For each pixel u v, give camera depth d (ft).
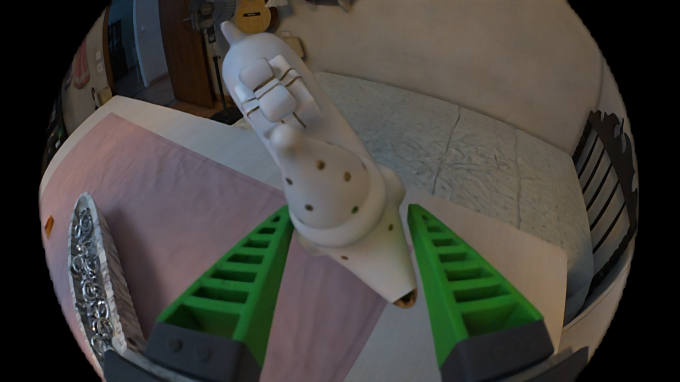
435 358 0.690
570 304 2.344
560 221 2.703
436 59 4.587
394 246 0.322
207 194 1.179
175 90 8.982
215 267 0.253
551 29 2.730
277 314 0.802
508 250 0.963
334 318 0.799
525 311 0.180
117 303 0.567
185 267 0.901
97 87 5.283
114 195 1.170
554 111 3.782
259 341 0.205
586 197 3.290
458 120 4.347
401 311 0.815
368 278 0.328
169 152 1.436
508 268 0.903
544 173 3.405
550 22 2.632
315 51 5.764
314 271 0.920
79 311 0.453
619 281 0.639
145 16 8.370
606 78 2.129
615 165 2.061
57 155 1.671
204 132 1.582
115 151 1.501
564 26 2.424
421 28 4.292
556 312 0.724
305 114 0.448
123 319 0.545
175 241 0.983
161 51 10.784
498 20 3.354
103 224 0.841
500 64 3.929
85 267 0.621
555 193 3.082
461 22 3.798
